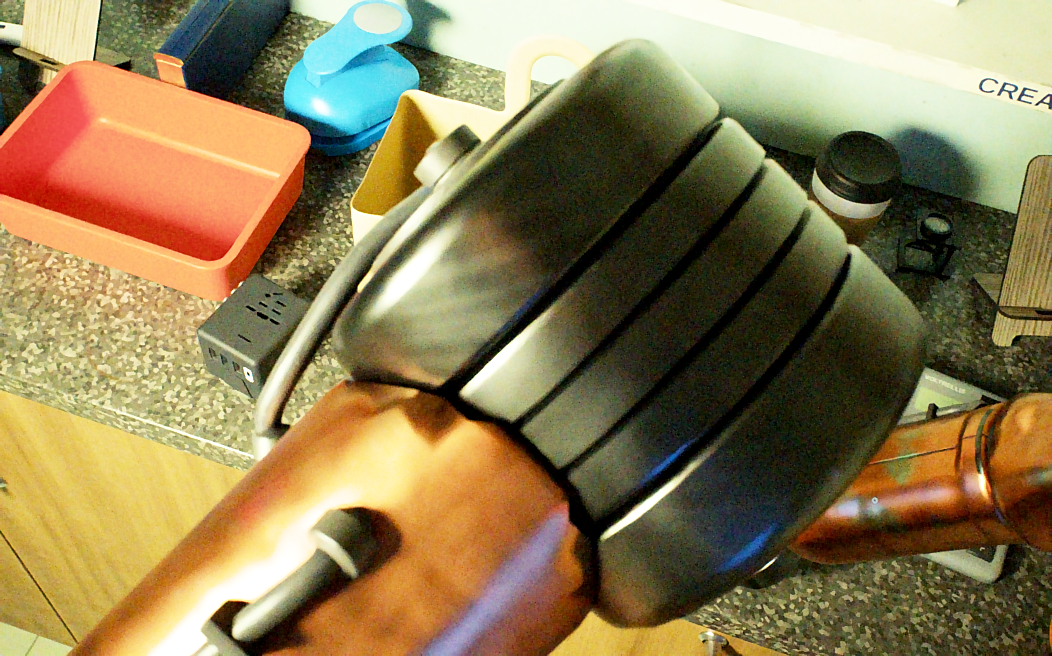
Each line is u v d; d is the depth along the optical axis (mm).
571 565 214
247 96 1015
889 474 623
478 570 212
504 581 212
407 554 212
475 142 249
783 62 952
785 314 207
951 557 789
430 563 212
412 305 206
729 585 210
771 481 202
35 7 973
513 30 1017
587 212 200
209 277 846
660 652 898
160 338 861
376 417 216
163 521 1022
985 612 781
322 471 218
